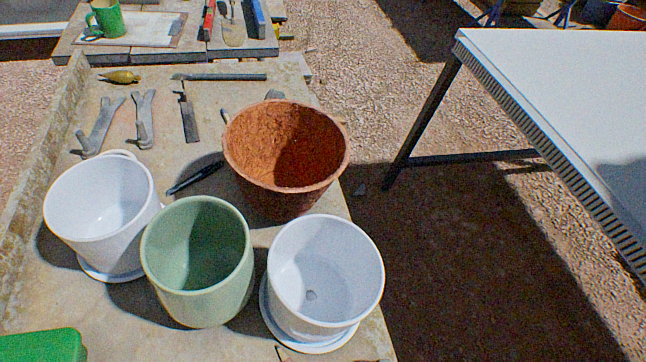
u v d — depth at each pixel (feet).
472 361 3.817
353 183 5.487
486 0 8.347
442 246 4.812
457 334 4.017
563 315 4.227
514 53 3.056
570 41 3.307
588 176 2.096
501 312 4.225
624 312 4.279
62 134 2.241
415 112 6.767
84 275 1.673
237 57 3.287
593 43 3.320
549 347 3.961
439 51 8.442
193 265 1.708
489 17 7.709
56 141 2.154
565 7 7.761
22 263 1.691
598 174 2.099
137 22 3.412
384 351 1.523
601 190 2.023
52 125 2.117
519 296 4.371
